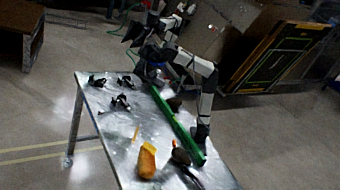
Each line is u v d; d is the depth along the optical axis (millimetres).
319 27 2784
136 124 1547
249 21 2889
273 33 2644
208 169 1456
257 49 2772
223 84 3272
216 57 2970
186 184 1340
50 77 2887
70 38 3564
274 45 2740
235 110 3457
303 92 4411
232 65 3174
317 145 3414
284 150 3144
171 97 1843
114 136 1432
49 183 2026
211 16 2879
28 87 2687
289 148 3200
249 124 3320
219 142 2909
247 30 2913
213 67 1303
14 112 2414
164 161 1406
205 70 1301
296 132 3492
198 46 2901
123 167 1305
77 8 4259
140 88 1815
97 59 3392
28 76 2802
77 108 1851
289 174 2868
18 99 2537
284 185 2727
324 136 3616
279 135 3334
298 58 3104
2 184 1928
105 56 3496
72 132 1969
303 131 3557
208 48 2830
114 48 3709
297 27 2641
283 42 2757
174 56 1258
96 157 2306
